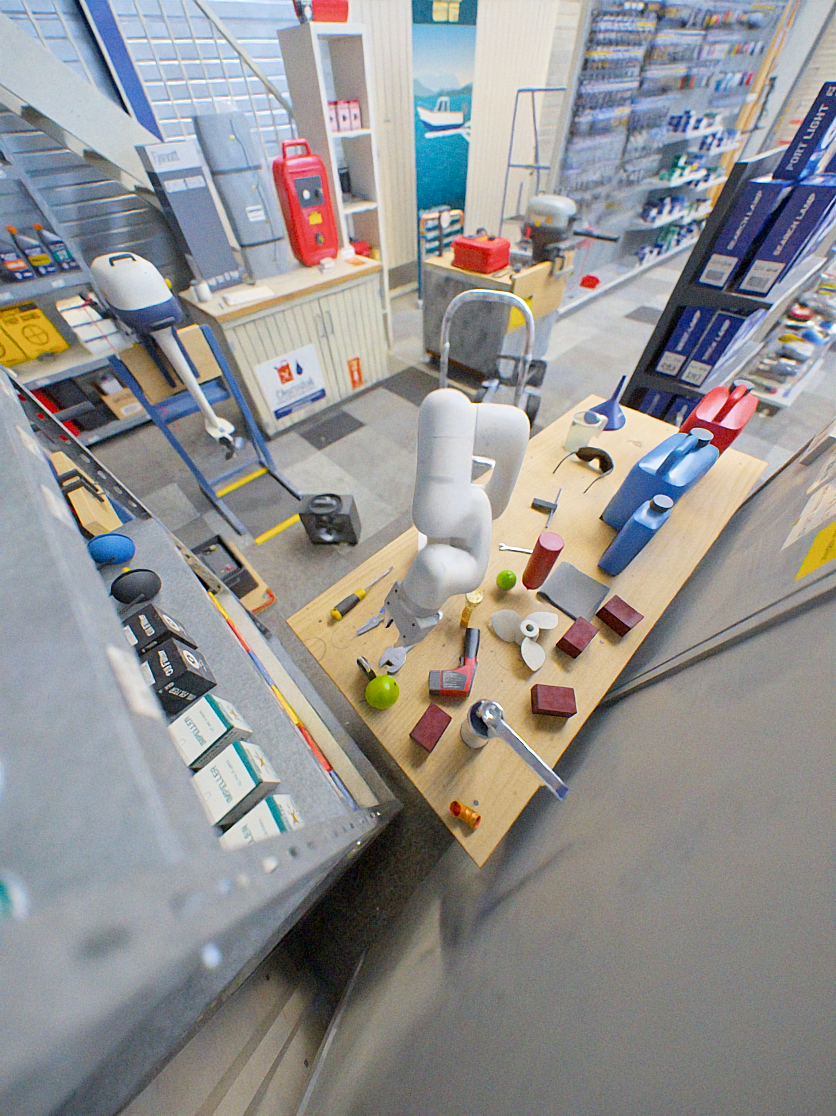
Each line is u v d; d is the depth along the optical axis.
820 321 2.351
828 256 2.346
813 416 2.711
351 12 2.792
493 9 3.441
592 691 0.725
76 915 0.118
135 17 2.316
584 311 4.077
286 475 2.540
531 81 4.121
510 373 3.044
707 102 4.003
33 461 0.412
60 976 0.103
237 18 2.592
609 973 0.257
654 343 1.961
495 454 0.538
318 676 1.659
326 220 2.349
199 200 1.956
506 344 2.755
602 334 3.702
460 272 2.621
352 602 0.843
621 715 0.674
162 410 2.006
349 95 2.365
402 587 0.523
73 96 1.801
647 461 0.827
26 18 2.080
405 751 0.673
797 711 0.288
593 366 3.306
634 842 0.346
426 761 0.662
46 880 0.174
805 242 1.572
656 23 2.896
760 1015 0.165
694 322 1.824
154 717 0.250
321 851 0.337
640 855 0.324
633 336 3.646
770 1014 0.162
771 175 1.478
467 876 0.770
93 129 1.897
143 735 0.224
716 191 5.100
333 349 2.658
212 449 2.763
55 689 0.232
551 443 1.218
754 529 0.847
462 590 0.503
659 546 0.938
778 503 0.833
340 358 2.744
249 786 0.493
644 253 4.426
